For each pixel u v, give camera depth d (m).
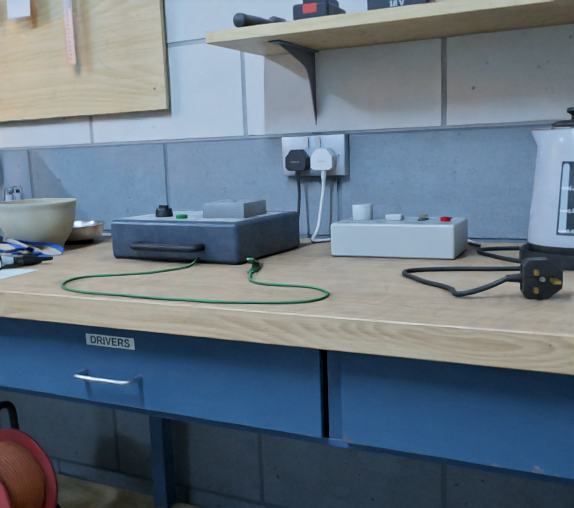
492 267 1.038
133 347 0.994
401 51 1.383
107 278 1.102
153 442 1.725
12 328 1.100
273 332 0.833
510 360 0.711
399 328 0.760
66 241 1.560
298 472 1.650
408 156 1.411
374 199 1.458
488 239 1.369
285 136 1.530
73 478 1.924
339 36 1.284
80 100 1.733
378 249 1.205
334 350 0.801
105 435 1.913
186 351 0.953
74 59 1.681
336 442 0.887
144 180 1.716
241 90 1.557
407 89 1.390
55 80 1.759
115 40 1.657
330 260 1.199
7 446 1.570
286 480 1.669
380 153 1.436
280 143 1.534
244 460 1.715
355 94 1.440
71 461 1.994
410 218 1.268
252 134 1.562
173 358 0.965
